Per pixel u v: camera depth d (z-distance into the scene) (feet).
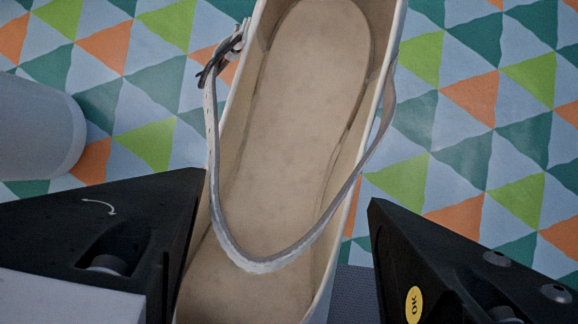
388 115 0.392
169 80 1.048
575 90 1.007
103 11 1.063
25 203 0.221
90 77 1.059
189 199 0.284
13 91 0.759
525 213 1.003
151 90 1.050
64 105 0.944
